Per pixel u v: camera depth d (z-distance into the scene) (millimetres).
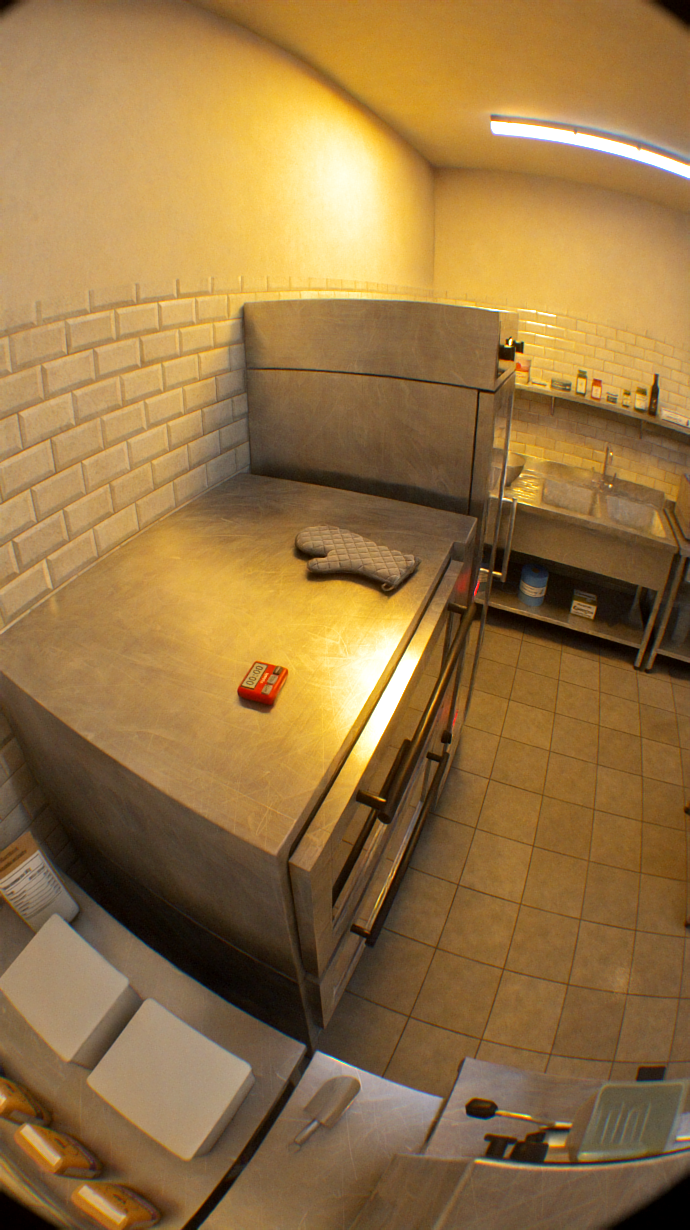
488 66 1059
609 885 1763
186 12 648
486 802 2228
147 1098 505
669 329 2433
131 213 881
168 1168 453
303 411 1448
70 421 932
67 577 1024
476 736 2582
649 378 2668
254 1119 582
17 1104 393
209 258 1176
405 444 1352
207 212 1103
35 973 653
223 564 1081
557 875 1857
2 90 399
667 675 2882
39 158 591
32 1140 325
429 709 802
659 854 1830
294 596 975
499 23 725
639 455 2938
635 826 1991
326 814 623
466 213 2739
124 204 851
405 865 1013
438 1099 614
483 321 1100
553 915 1701
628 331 2602
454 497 1354
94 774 716
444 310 1131
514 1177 173
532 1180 165
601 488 3109
